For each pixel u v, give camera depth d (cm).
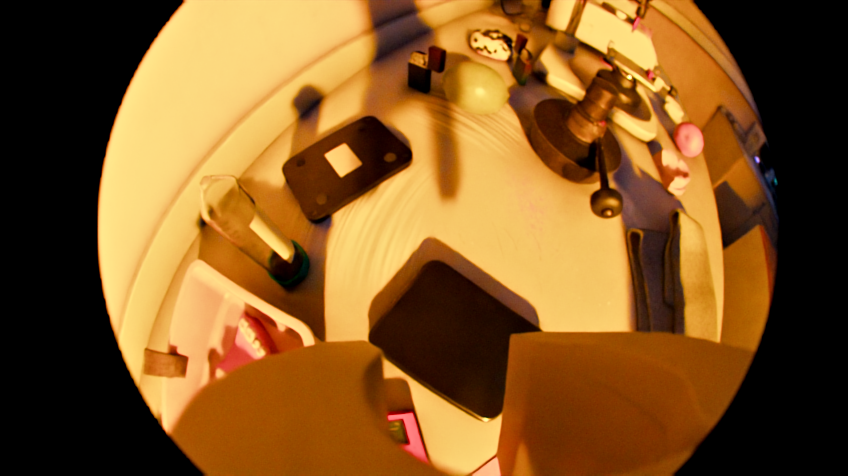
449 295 18.0
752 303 41.2
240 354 14.4
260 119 21.2
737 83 58.9
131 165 8.9
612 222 23.4
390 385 16.0
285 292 18.1
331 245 20.1
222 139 18.4
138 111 7.5
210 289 14.8
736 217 94.8
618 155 22.5
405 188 23.0
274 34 17.3
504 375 15.7
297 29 19.4
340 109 27.3
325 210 20.1
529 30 42.8
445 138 26.0
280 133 25.0
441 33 38.9
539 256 21.1
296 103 24.8
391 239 20.8
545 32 46.5
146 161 10.7
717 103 91.3
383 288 19.0
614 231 22.9
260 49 17.1
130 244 10.7
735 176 80.4
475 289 18.3
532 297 19.5
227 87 16.3
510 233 21.8
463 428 14.8
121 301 9.2
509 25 45.2
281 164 23.3
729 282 62.8
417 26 35.2
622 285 20.4
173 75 9.5
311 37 22.0
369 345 6.4
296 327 12.4
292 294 18.1
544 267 20.7
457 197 23.0
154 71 7.1
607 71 32.1
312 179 21.3
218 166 18.8
